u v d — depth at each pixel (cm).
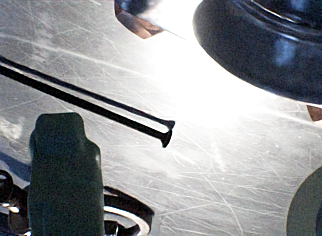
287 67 18.6
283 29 18.8
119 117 28.4
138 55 23.6
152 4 15.8
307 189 25.1
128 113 28.8
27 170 42.7
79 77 26.9
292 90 18.3
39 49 25.7
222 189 34.2
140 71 24.8
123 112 28.9
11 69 28.4
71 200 20.2
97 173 21.3
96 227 19.3
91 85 27.3
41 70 27.5
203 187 34.9
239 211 36.7
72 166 21.5
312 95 18.2
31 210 19.9
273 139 26.6
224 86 23.8
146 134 28.7
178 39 21.8
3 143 38.8
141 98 26.9
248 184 32.3
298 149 26.8
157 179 36.0
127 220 46.7
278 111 24.3
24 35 25.0
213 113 26.1
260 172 30.4
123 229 45.6
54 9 22.5
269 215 35.8
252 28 18.7
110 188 40.5
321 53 18.7
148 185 37.5
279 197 32.7
